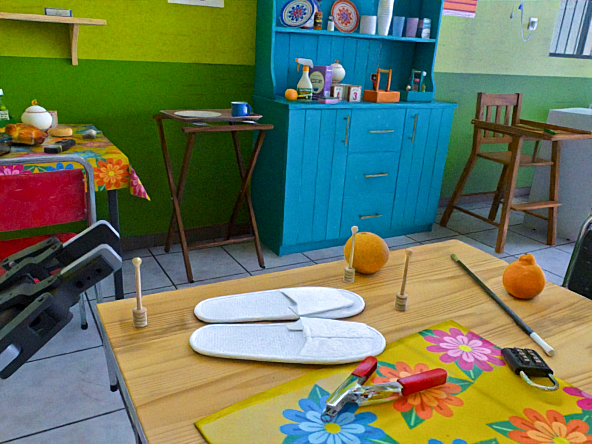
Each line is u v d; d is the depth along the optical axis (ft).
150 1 8.112
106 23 7.276
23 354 1.089
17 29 7.377
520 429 1.882
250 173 8.662
